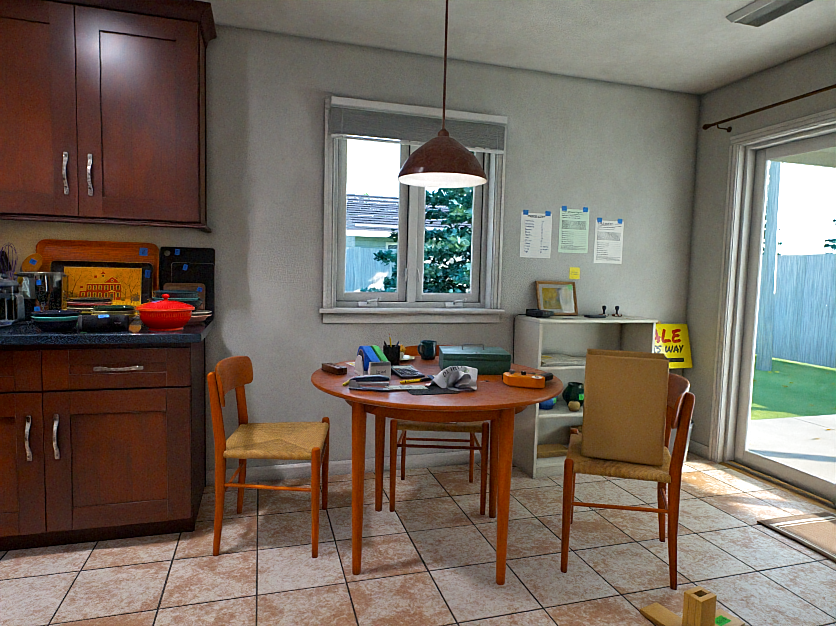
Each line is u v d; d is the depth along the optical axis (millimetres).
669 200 3647
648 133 3557
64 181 2334
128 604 1894
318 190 2982
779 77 3095
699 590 1776
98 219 2404
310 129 2944
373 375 2006
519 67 3243
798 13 2502
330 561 2207
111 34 2368
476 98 3199
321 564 2183
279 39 2861
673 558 2061
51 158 2341
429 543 2373
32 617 1812
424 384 2133
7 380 2090
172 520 2396
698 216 3664
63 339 2107
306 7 2566
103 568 2116
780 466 3195
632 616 1900
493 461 2604
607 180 3498
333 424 3113
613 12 2538
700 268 3646
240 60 2815
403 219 3249
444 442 3321
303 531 2452
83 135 2360
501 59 3129
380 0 2481
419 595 1991
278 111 2889
